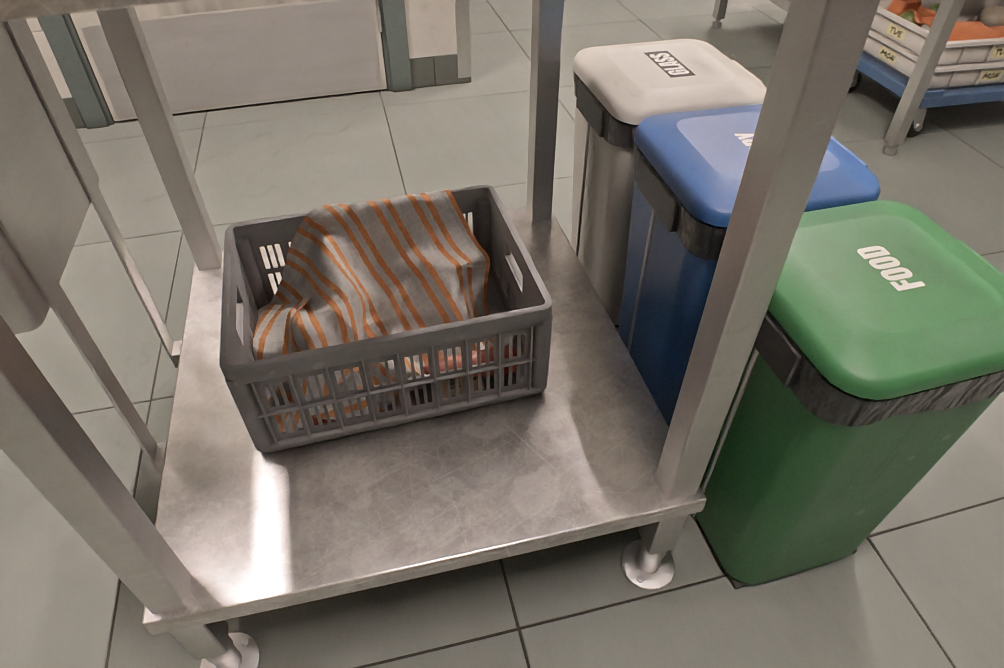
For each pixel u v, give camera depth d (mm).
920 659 857
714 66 1063
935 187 1725
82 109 1947
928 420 670
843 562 961
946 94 1808
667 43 1137
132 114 2007
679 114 949
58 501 533
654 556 906
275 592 711
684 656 867
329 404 843
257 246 954
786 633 887
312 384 841
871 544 983
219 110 2072
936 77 1789
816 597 923
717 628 894
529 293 870
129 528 590
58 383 1227
